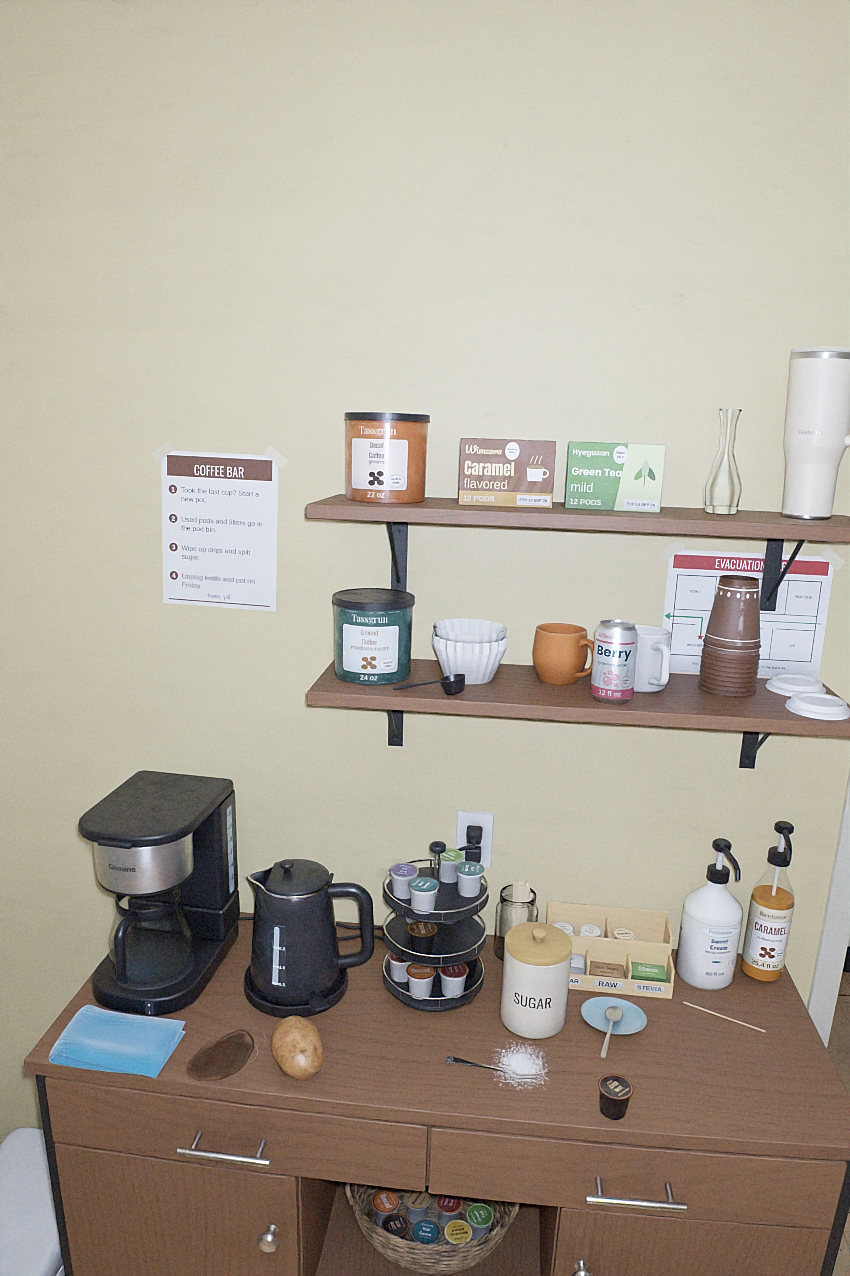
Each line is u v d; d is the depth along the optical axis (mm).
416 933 1376
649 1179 1175
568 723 1525
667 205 1307
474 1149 1195
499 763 1557
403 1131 1201
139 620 1570
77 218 1410
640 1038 1351
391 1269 1435
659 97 1271
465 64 1290
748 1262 1193
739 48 1241
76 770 1659
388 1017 1389
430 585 1493
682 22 1242
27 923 1761
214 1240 1294
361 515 1238
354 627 1336
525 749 1545
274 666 1561
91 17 1330
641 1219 1194
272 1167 1244
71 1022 1308
